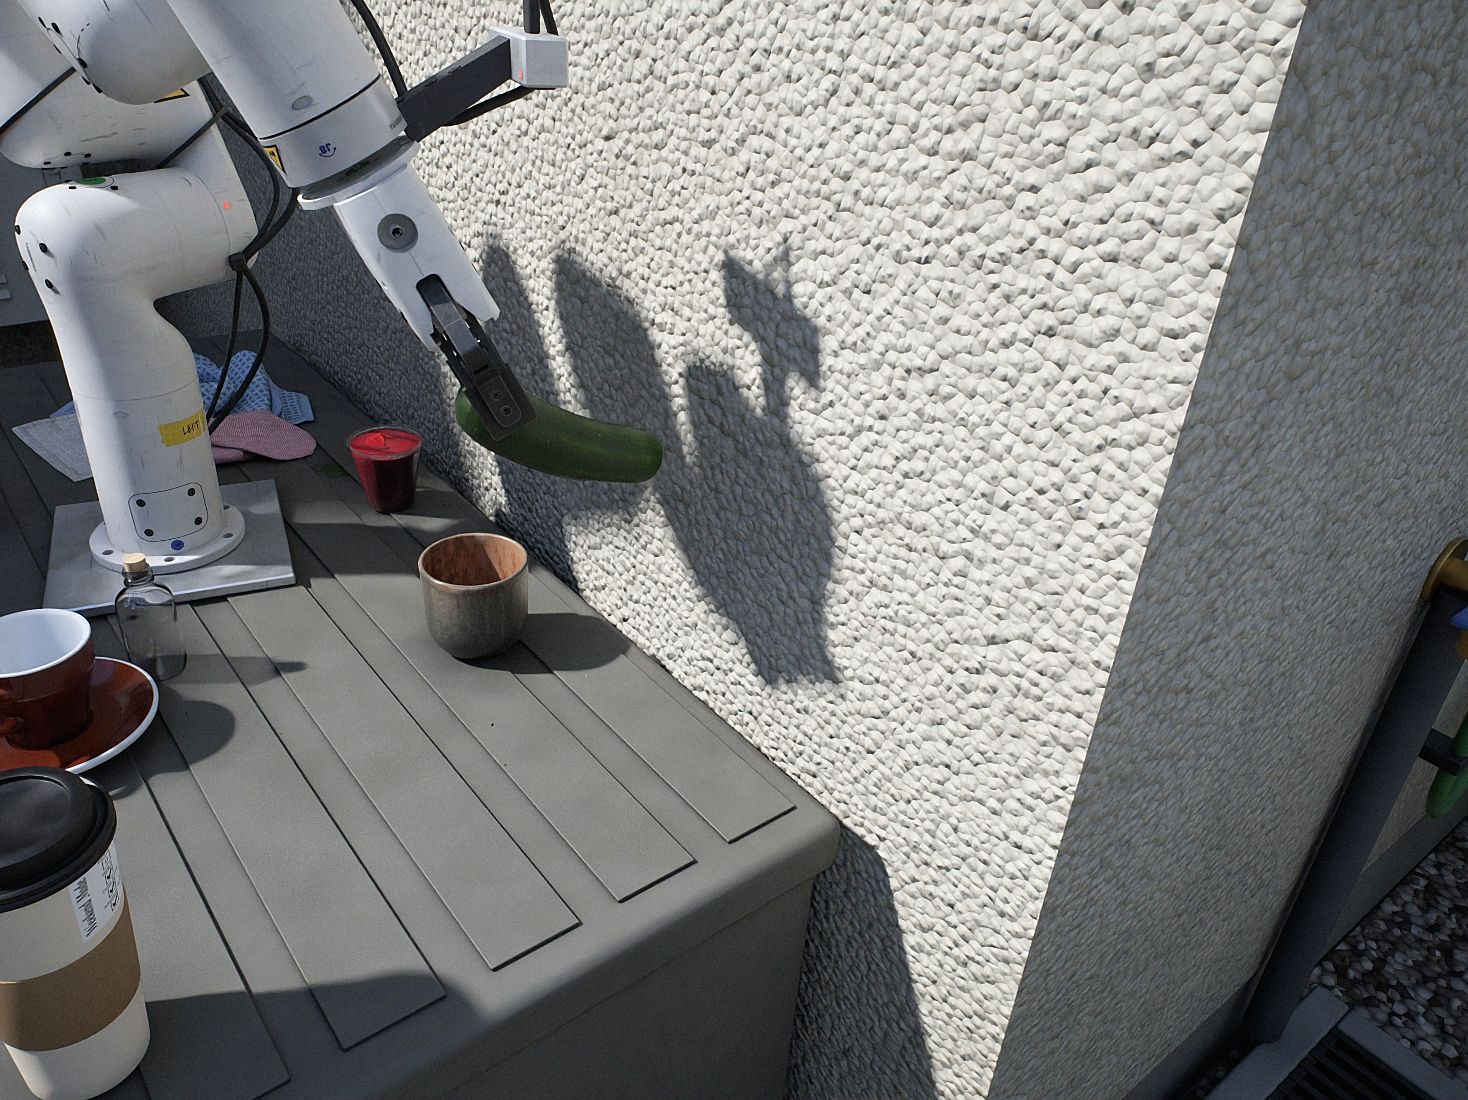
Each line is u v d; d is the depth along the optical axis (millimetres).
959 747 707
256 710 832
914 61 587
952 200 593
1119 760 663
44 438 1185
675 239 794
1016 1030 762
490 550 923
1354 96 490
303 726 825
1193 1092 1244
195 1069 585
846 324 681
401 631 930
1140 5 485
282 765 784
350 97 591
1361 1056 1197
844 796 819
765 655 849
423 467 1194
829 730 811
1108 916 781
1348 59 472
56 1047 538
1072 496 584
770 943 804
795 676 826
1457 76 545
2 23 802
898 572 706
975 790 706
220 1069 585
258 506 1071
